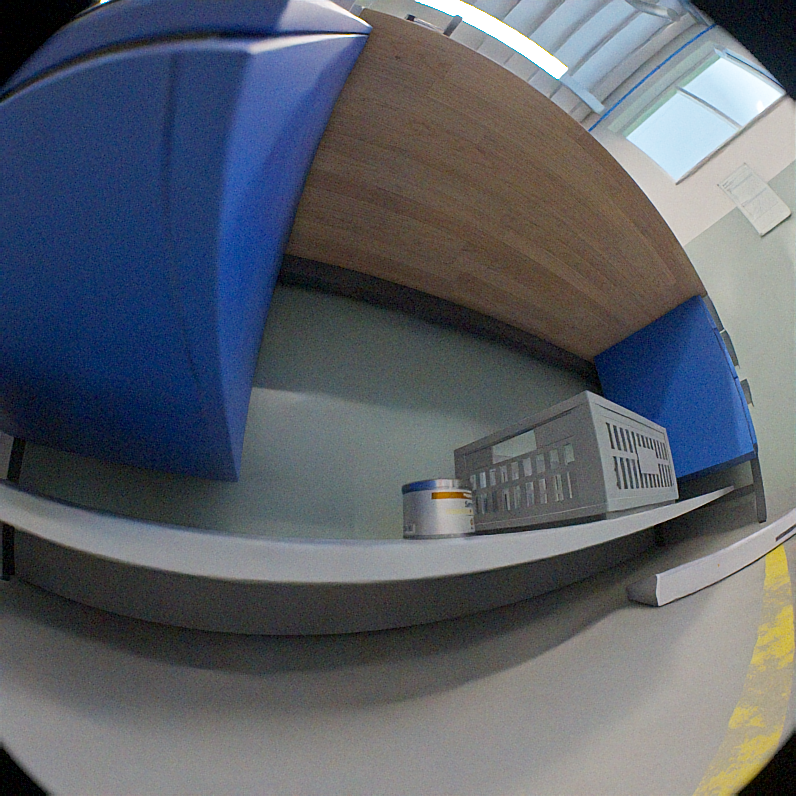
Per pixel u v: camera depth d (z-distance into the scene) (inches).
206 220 2.65
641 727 4.32
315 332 29.76
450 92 13.30
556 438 16.12
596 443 13.69
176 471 15.96
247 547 5.05
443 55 10.51
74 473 16.07
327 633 20.66
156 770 2.72
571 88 47.99
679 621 11.15
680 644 8.52
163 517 18.81
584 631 15.67
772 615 4.78
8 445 10.98
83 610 11.76
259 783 3.93
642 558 36.73
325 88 5.96
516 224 24.17
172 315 4.05
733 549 13.96
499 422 36.07
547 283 30.99
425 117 15.39
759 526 22.79
